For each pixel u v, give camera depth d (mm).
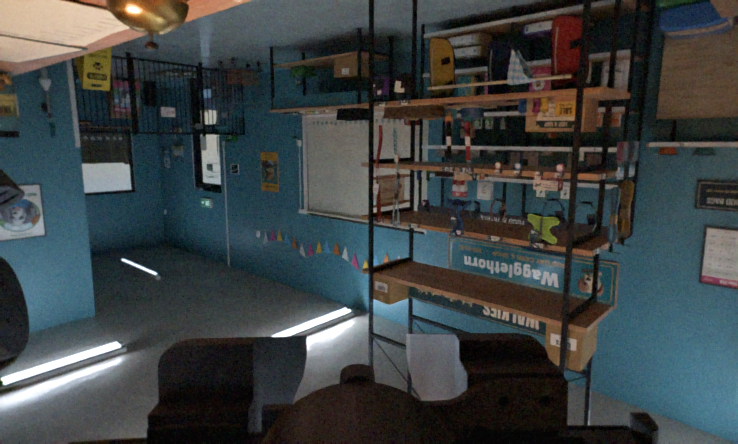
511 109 4508
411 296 3220
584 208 4160
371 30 2902
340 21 4429
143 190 9633
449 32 4341
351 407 110
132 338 5370
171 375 144
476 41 4246
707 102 3479
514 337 150
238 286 7220
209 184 8683
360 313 6120
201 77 6944
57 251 5680
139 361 4822
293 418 115
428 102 2708
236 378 145
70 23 669
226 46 5666
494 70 2903
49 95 5468
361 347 5129
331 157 6355
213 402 144
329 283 6592
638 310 3968
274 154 7105
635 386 4057
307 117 6589
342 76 5079
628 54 3400
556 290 4404
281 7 3970
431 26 4620
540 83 3989
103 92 8914
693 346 3744
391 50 5079
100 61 5476
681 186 3668
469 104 2764
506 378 137
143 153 9559
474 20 4390
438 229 2760
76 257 5834
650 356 3952
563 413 137
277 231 7287
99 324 5780
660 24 3047
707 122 3521
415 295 3195
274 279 7485
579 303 2587
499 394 135
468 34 4291
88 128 8841
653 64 3702
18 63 1081
